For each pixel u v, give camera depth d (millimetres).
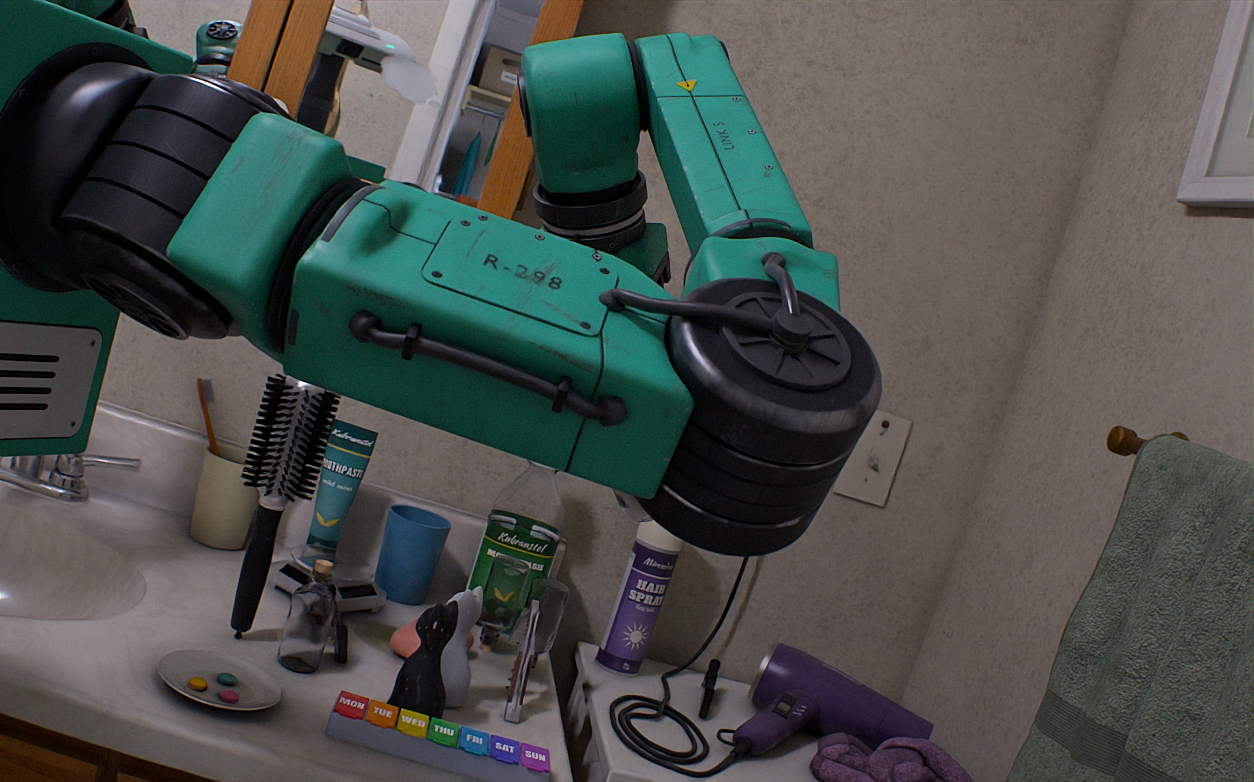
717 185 584
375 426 1380
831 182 1414
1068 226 1460
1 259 483
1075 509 1261
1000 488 1443
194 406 1347
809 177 1409
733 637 1480
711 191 581
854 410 451
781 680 1350
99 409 1310
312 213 451
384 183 488
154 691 885
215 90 456
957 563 1494
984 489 1484
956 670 1408
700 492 468
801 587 1483
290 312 450
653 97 657
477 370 445
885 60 1401
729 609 1474
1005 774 1227
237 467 1247
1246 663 809
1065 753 1006
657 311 461
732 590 1445
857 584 1493
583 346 448
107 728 828
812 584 1484
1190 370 1123
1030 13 1417
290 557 1322
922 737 1319
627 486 479
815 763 1221
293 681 1000
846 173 1415
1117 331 1279
